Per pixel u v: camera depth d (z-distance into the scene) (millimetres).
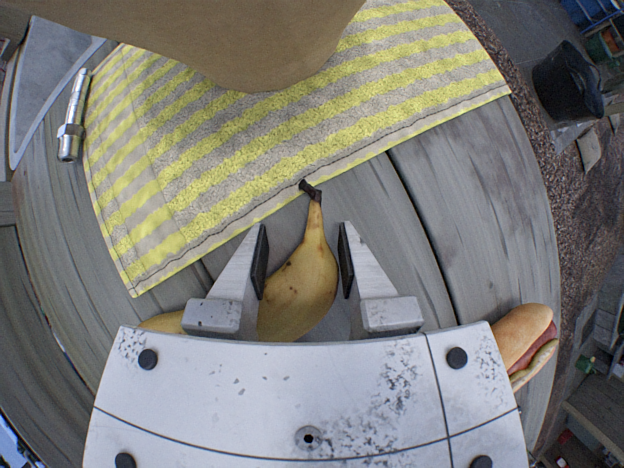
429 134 121
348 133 119
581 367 970
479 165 122
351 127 119
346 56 113
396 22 108
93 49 114
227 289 78
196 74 116
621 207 876
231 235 127
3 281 102
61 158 103
